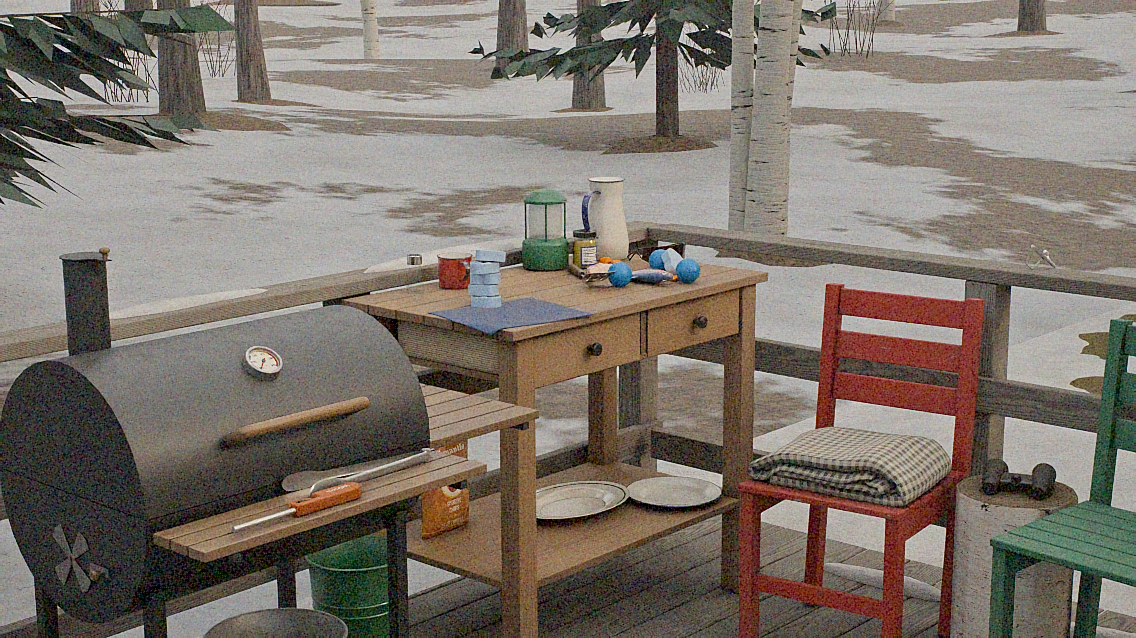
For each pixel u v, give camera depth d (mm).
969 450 4130
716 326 4251
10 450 2878
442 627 4261
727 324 4287
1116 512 3789
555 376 3801
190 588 2803
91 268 2786
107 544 2711
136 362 2760
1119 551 3539
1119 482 4927
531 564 3812
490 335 3685
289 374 2894
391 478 2898
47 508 2824
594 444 4745
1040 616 3865
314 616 3241
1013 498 3883
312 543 2975
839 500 3885
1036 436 5256
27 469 2849
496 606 4401
